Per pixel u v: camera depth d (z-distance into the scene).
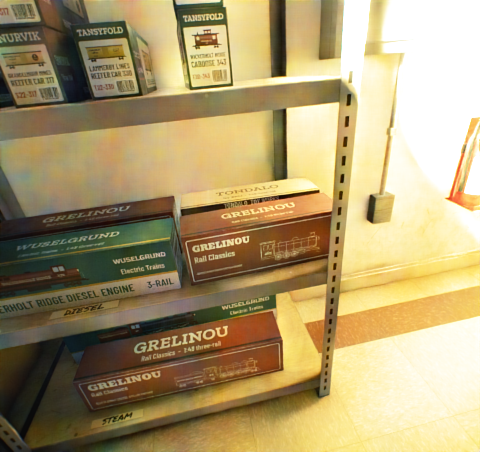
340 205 0.621
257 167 1.026
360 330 1.175
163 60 0.824
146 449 0.856
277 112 0.944
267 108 0.502
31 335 0.622
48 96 0.473
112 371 0.820
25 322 0.631
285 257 0.719
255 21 0.825
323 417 0.895
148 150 0.928
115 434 0.834
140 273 0.653
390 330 1.163
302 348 1.008
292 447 0.831
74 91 0.513
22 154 0.863
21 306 0.640
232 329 0.920
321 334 1.173
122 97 0.494
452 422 0.855
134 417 0.844
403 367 1.019
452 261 1.430
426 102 1.038
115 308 0.648
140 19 0.772
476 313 1.203
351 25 0.467
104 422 0.838
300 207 0.716
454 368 1.001
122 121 0.467
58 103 0.479
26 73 0.454
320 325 1.214
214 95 0.477
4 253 0.632
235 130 0.953
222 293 0.672
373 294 1.350
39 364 1.038
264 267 0.719
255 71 0.884
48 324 0.621
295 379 0.909
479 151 1.060
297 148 1.023
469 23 0.942
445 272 1.446
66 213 0.808
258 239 0.677
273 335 0.886
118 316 0.644
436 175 1.192
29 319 0.639
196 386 0.900
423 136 1.098
